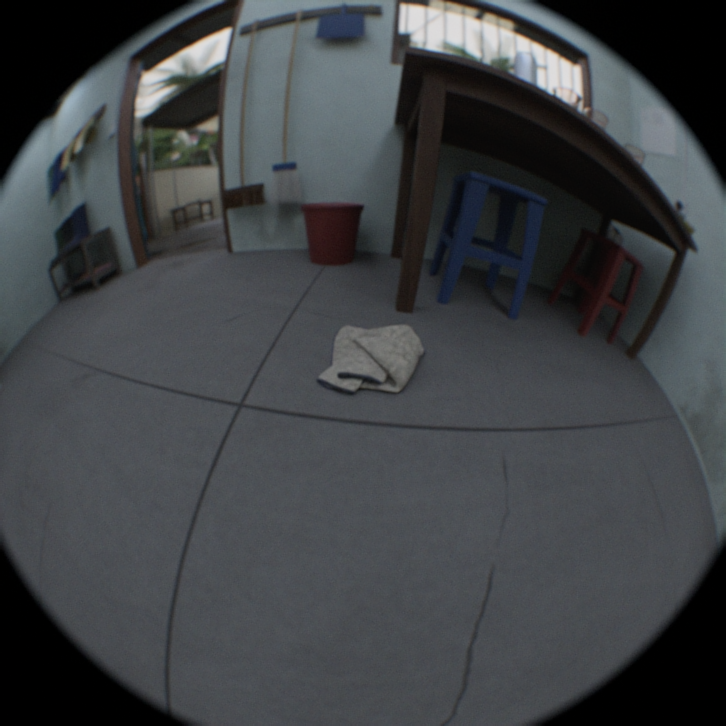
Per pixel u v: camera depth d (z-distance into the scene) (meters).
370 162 0.817
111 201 0.731
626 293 0.550
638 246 0.556
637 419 0.368
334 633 0.139
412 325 0.610
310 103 0.584
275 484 0.286
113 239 0.962
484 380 0.469
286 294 0.711
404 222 0.957
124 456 0.254
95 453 0.232
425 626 0.145
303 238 1.114
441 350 0.537
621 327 0.814
